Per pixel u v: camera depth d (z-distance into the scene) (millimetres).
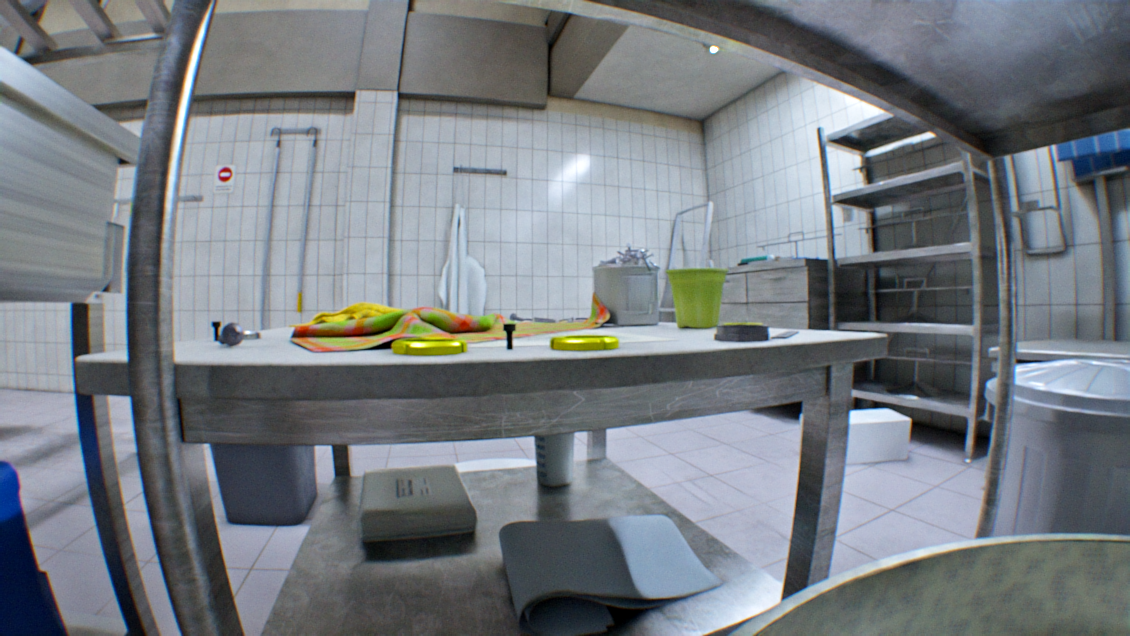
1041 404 436
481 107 3224
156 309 162
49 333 2138
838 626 268
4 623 175
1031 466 456
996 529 521
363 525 621
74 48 1113
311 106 2830
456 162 3166
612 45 2631
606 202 3524
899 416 1548
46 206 251
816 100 2544
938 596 271
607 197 3527
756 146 3165
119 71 2227
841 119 2369
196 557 166
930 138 1808
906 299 2022
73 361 333
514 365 287
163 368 165
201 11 166
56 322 2164
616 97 3428
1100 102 255
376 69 2847
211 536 263
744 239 3364
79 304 338
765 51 279
